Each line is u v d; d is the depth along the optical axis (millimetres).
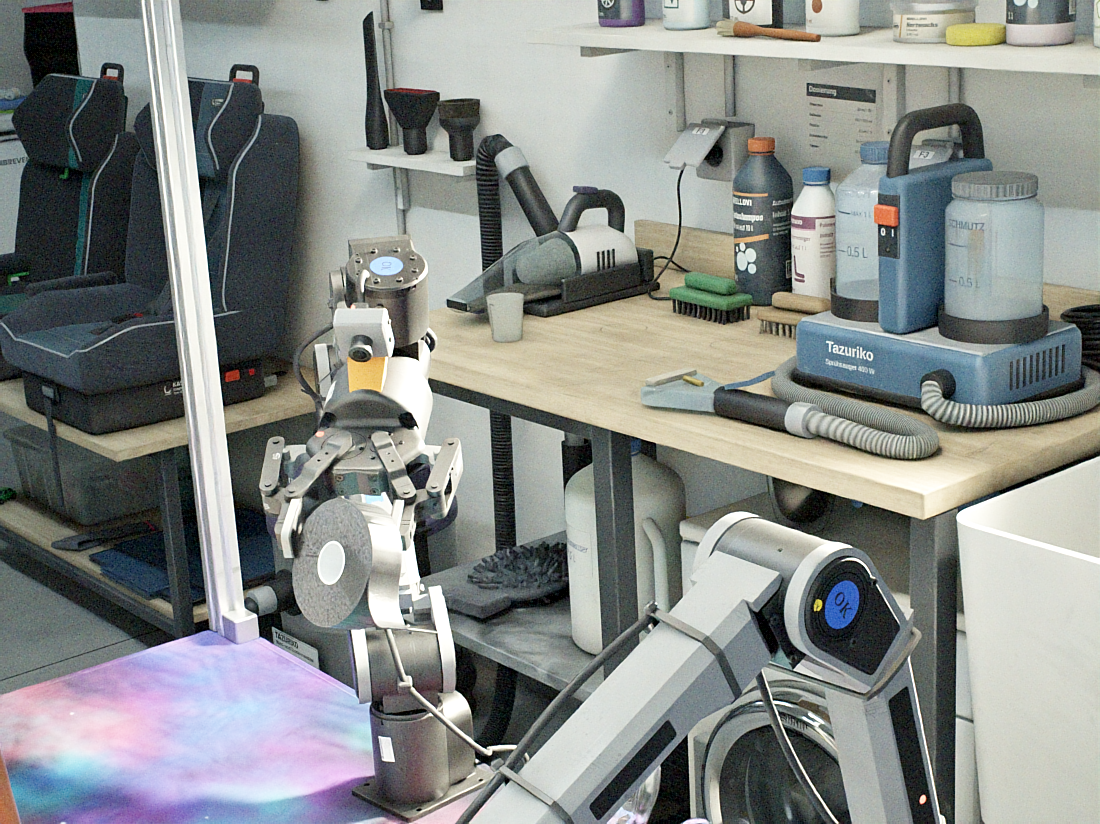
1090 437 2053
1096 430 2058
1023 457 1980
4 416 5646
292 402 3680
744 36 2497
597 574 2501
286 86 3770
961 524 1853
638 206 3026
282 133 3621
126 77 4293
